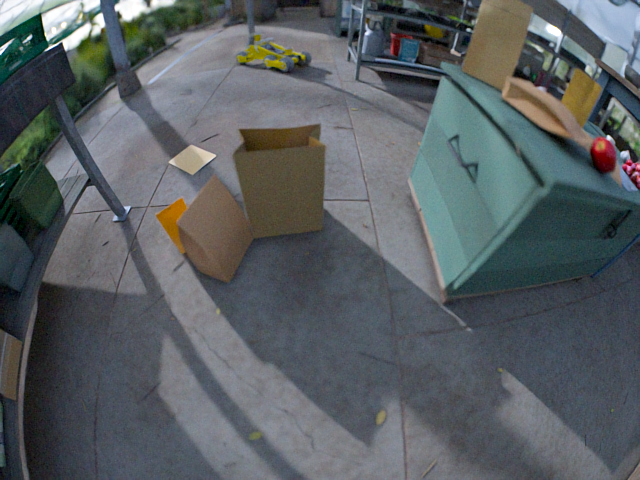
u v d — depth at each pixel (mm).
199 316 706
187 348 646
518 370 616
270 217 807
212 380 602
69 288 697
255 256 836
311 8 5816
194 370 612
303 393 603
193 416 535
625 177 374
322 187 741
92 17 3808
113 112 1578
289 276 800
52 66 334
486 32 419
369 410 579
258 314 724
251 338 682
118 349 608
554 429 466
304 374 633
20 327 354
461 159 584
